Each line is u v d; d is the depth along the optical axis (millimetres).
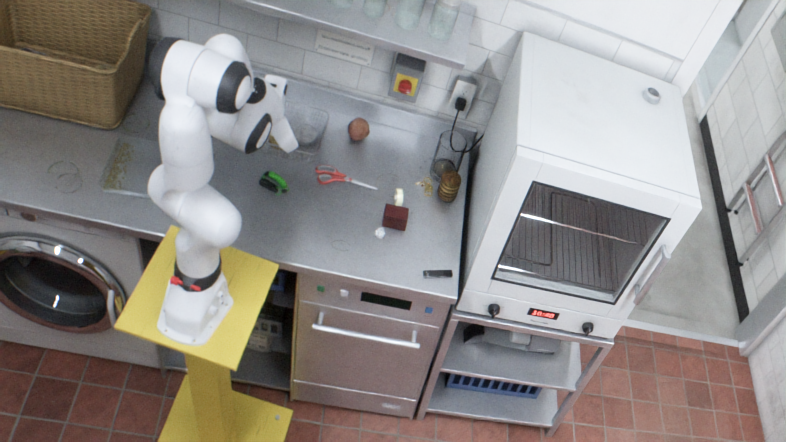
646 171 2024
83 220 1434
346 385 2326
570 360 2760
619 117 2099
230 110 1167
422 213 2128
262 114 1489
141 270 1689
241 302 1584
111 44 1639
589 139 1961
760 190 4134
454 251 2122
